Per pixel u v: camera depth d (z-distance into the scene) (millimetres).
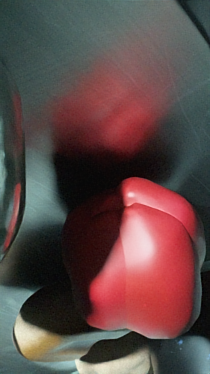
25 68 319
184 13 307
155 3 298
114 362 629
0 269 501
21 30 297
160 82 347
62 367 745
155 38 317
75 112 355
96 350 627
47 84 332
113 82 340
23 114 327
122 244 387
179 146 402
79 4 290
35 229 458
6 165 290
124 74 336
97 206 395
